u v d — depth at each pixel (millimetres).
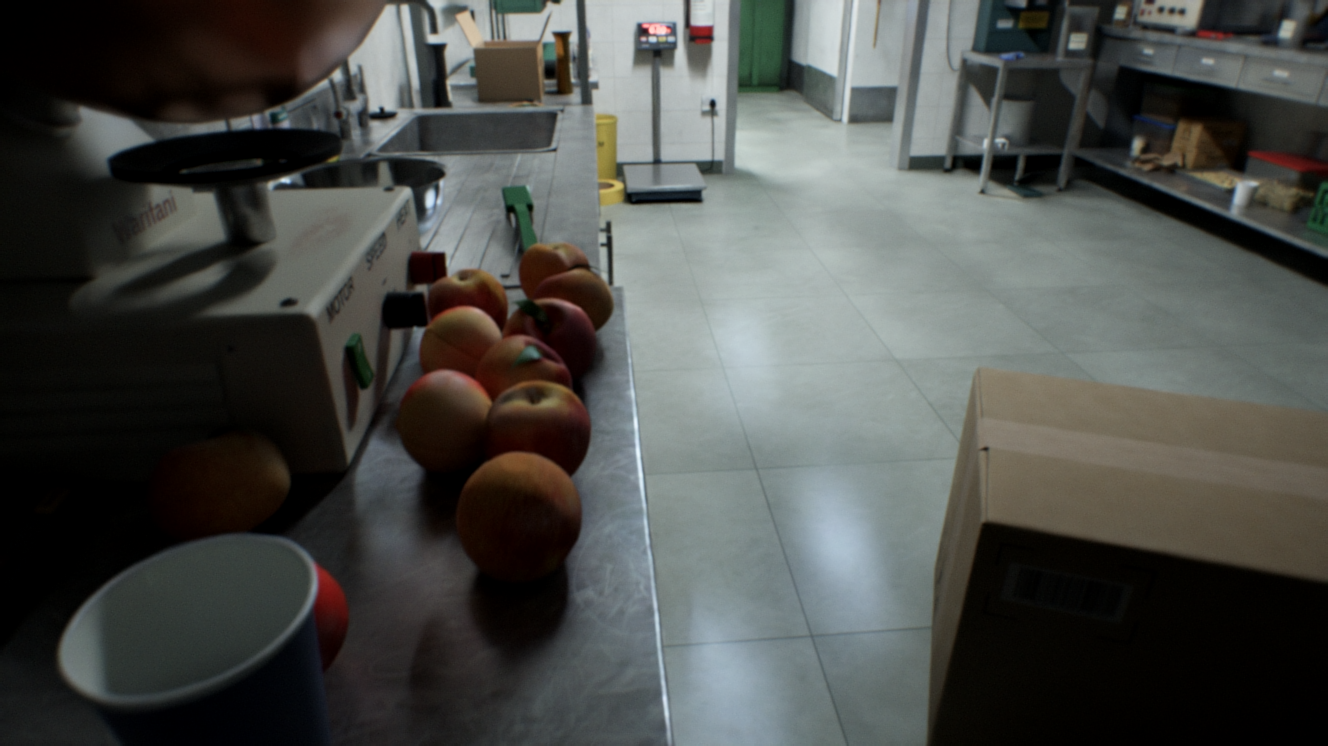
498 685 407
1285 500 1128
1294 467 1202
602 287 749
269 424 547
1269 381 2545
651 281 3371
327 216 711
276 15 491
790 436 2266
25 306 527
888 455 2176
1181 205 4401
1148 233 3944
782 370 2632
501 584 474
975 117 5044
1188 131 4246
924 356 2720
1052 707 1200
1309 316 3014
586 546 504
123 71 480
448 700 399
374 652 427
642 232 3984
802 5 7825
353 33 565
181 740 278
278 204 748
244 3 471
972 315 3033
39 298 540
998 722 1246
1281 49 3248
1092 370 2621
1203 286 3297
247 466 482
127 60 472
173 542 509
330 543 508
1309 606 999
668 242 3839
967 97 4980
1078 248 3738
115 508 541
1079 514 1105
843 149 5730
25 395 521
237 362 523
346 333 582
